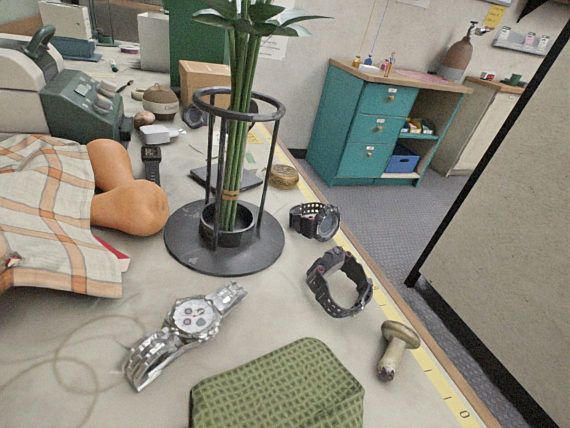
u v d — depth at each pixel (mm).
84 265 262
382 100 2127
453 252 1408
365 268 389
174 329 250
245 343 278
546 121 1047
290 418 227
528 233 1113
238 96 290
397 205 2455
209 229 359
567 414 1025
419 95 2696
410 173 2734
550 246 1050
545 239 1063
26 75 428
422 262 1581
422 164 2695
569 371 1015
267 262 360
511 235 1168
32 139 447
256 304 315
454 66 2527
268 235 402
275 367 259
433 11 2415
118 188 339
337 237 433
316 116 2665
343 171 2419
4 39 491
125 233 370
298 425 224
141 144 576
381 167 2504
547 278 1063
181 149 586
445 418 252
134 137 596
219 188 308
